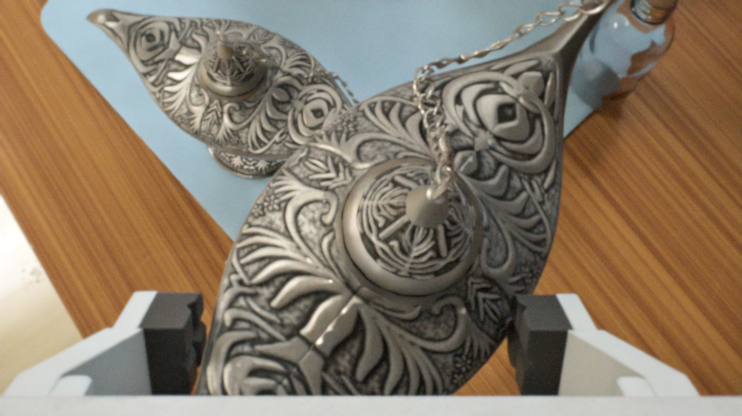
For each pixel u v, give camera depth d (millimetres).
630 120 407
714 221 388
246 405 104
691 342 366
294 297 150
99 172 388
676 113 409
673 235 385
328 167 160
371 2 426
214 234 379
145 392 141
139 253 374
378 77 409
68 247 374
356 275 145
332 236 149
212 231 379
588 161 398
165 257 374
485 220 157
